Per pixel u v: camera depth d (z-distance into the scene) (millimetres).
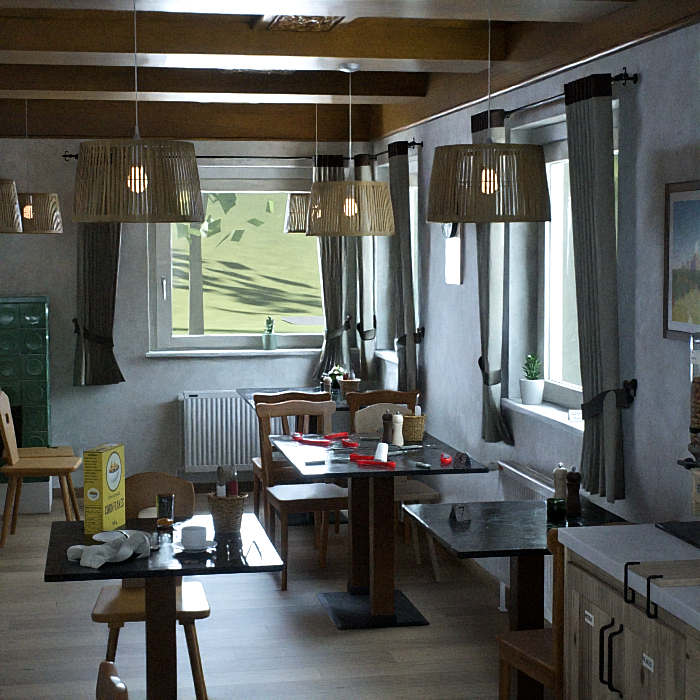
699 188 4419
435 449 6471
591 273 5132
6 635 6110
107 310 9278
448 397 7692
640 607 3427
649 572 3331
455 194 4544
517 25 6243
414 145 8399
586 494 5552
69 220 9290
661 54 4754
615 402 5052
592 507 5040
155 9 4996
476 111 7038
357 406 7760
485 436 6546
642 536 3825
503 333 6638
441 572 7243
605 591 3628
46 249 9277
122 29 6114
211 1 4835
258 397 7696
